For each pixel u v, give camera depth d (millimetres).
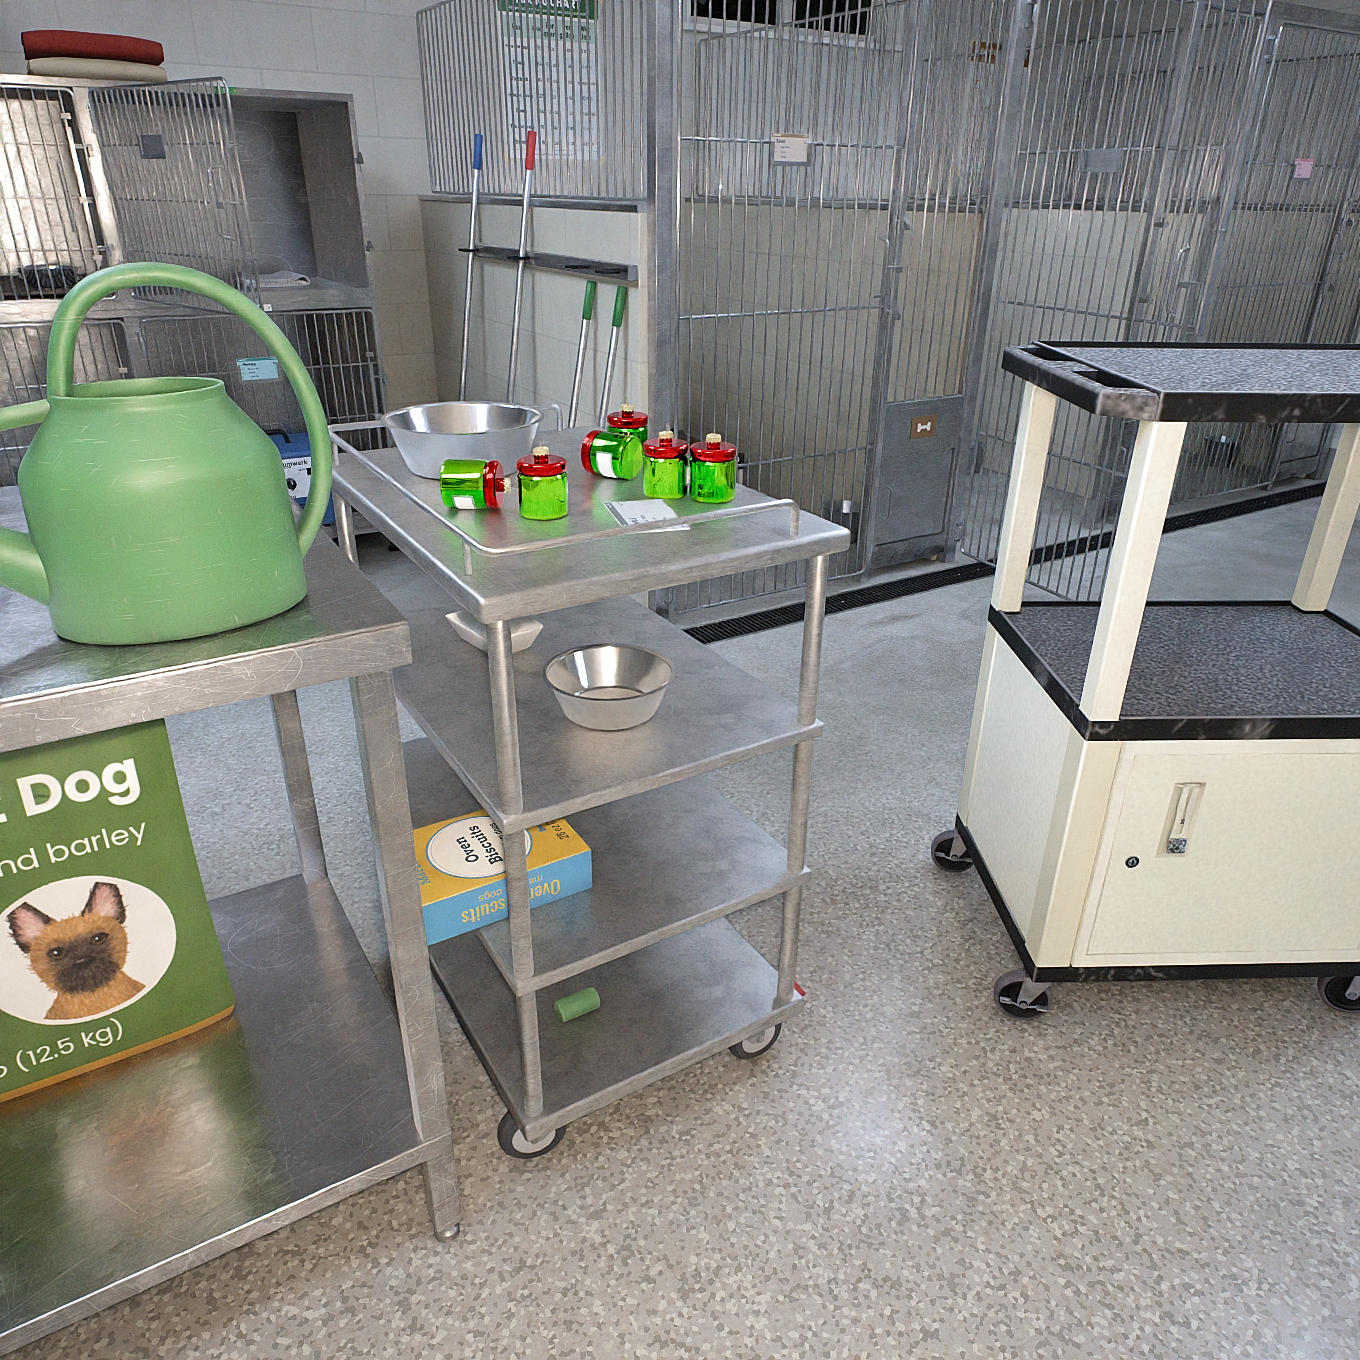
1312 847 1545
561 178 3122
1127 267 4239
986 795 1875
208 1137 1246
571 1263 1315
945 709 2737
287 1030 1404
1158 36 5262
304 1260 1314
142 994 1328
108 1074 1331
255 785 2343
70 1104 1287
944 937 1901
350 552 1533
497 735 1076
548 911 1338
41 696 793
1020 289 4716
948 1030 1690
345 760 2450
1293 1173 1452
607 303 2953
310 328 4023
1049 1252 1339
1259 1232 1369
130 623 859
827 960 1839
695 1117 1525
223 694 867
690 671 1457
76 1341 1218
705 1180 1428
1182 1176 1445
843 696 2799
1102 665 1399
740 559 1128
